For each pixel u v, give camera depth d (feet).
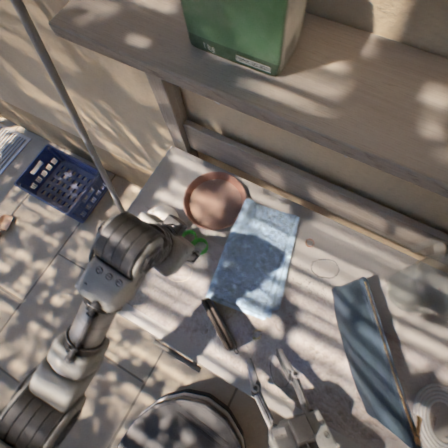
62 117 4.381
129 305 2.356
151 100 2.615
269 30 0.965
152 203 2.639
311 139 1.093
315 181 2.241
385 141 1.021
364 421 2.019
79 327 1.275
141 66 1.225
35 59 3.067
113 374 4.778
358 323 1.808
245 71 1.151
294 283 2.352
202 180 2.645
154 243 1.159
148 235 1.150
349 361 2.079
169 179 2.710
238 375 2.156
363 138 1.029
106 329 1.328
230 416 4.026
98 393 4.698
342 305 2.036
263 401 1.792
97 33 1.256
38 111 4.740
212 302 2.101
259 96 1.108
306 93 1.103
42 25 2.422
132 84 2.535
